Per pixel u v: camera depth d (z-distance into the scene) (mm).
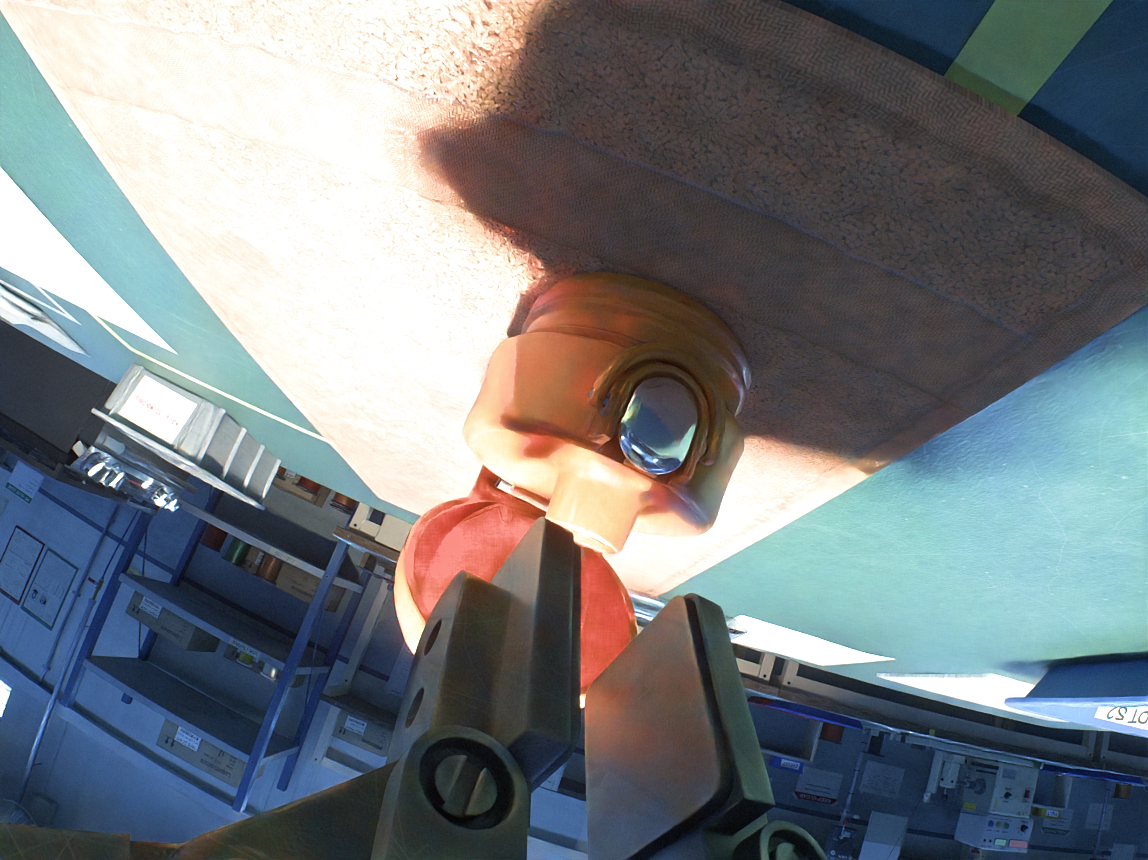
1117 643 294
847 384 149
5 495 2013
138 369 458
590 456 119
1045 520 186
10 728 1684
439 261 153
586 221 123
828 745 2566
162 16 91
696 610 96
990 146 79
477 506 158
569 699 61
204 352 329
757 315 134
